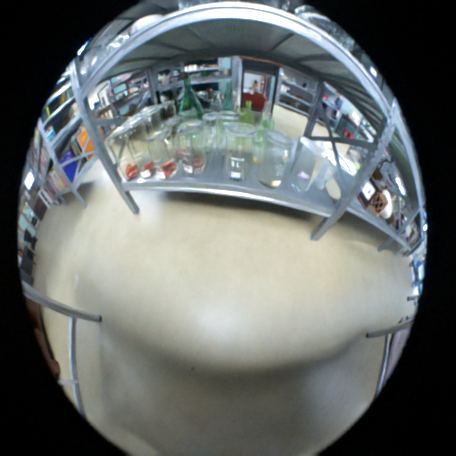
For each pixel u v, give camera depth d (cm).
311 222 65.6
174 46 20.3
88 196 84.8
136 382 26.3
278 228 63.4
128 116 159.0
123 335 36.5
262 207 69.8
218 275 52.6
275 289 49.2
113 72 14.9
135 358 32.5
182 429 16.9
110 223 65.6
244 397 27.9
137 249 57.4
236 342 39.9
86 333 29.3
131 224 64.8
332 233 61.9
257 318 44.1
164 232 62.2
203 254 57.0
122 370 27.3
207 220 65.5
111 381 21.2
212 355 37.4
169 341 39.0
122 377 25.2
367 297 37.5
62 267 43.6
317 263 53.5
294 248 57.9
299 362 32.6
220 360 36.5
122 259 54.3
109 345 31.7
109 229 63.3
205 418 22.1
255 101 127.9
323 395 18.6
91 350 25.5
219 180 45.1
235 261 55.5
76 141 44.0
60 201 101.1
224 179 45.7
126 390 21.9
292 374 30.4
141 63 24.5
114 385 20.6
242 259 55.9
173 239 60.4
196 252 57.4
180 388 29.2
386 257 46.5
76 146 47.3
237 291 49.5
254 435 15.2
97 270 49.5
